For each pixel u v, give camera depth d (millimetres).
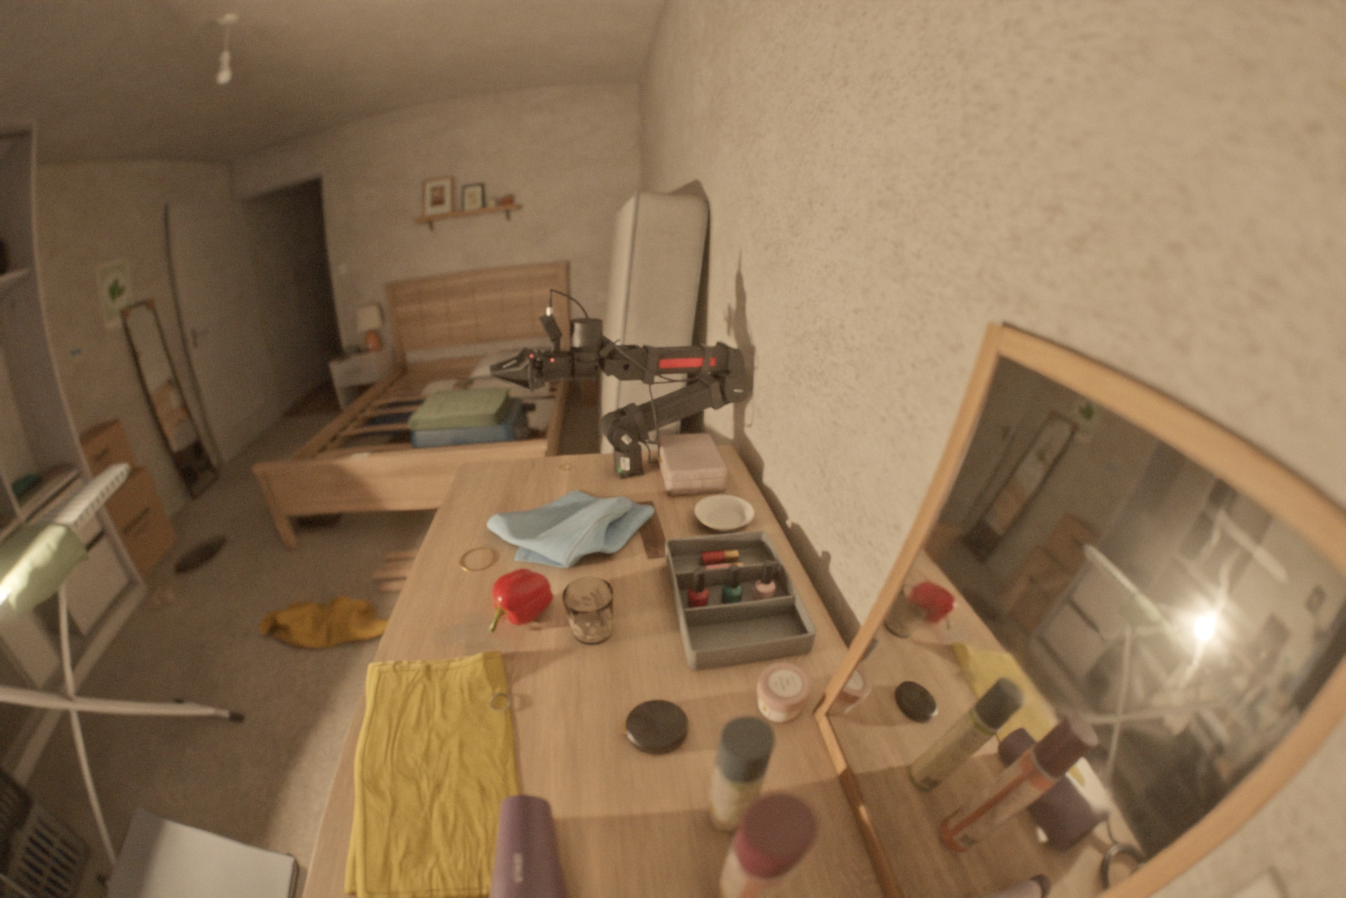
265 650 1364
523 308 3463
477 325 3466
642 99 2790
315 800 911
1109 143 177
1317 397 78
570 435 3080
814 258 667
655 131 2269
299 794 912
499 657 589
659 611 687
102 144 985
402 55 1760
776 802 253
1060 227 243
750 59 773
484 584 732
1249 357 120
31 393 888
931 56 314
